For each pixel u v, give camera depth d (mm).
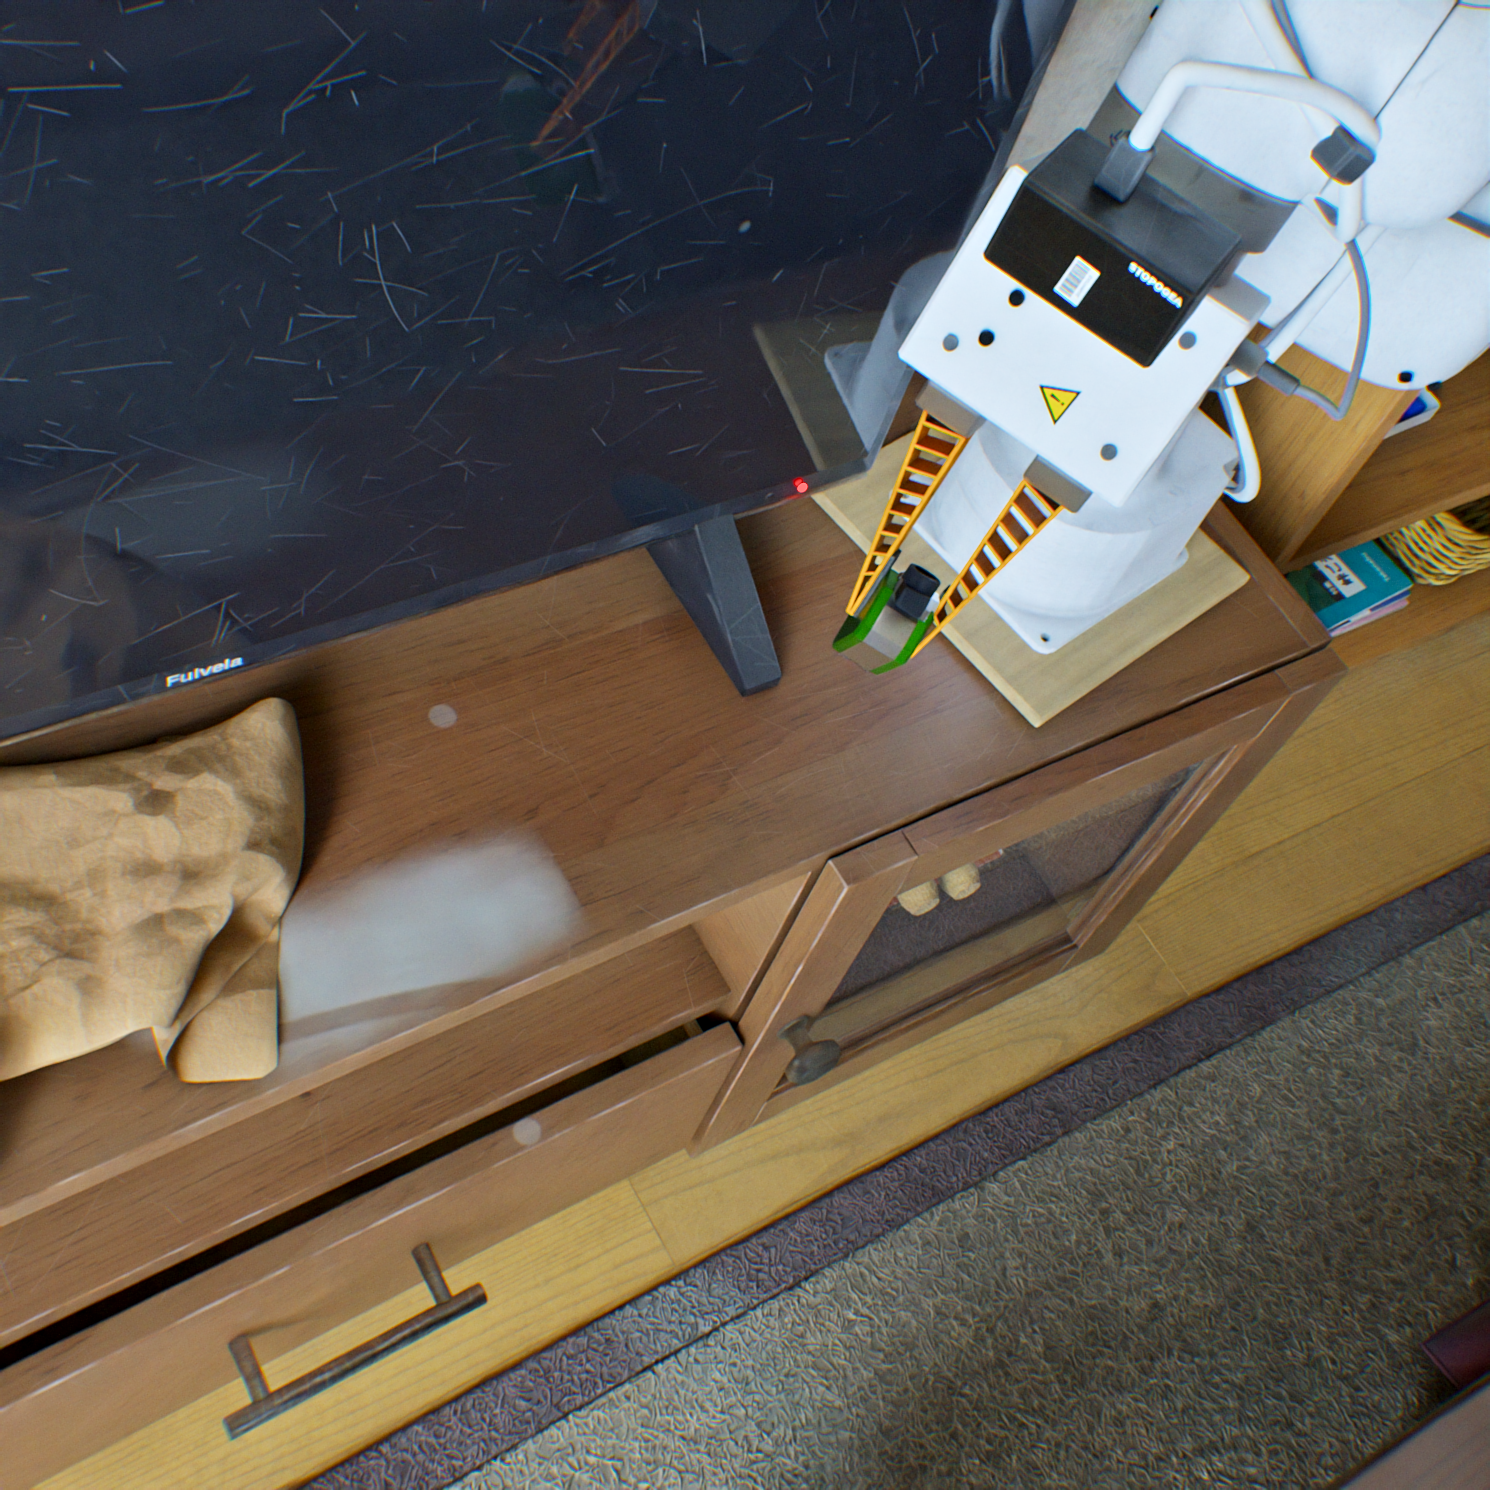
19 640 756
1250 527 1274
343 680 924
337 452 761
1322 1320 1328
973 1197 1311
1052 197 604
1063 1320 1280
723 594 966
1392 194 647
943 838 965
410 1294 1192
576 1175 1120
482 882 882
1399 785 1624
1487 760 1663
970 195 852
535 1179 1078
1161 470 1017
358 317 705
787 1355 1221
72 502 707
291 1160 971
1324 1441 1282
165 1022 759
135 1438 1116
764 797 947
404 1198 995
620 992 1065
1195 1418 1267
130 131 589
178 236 631
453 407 777
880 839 955
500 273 726
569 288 754
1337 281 837
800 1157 1303
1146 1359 1280
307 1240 972
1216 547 1109
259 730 849
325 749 900
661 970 1079
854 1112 1331
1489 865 1588
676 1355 1204
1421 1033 1479
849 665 1006
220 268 651
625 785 930
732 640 968
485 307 737
